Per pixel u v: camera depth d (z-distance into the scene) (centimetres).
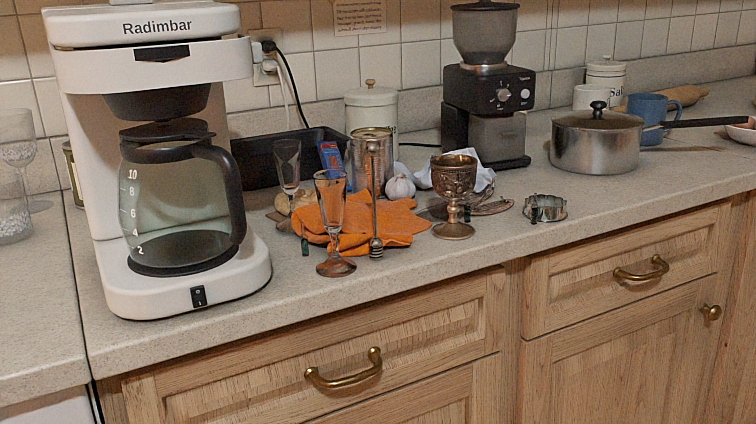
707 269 121.7
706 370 137.2
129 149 69.1
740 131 127.0
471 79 112.7
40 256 89.6
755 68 204.5
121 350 67.6
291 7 128.4
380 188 106.3
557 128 117.4
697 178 111.3
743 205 124.0
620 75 158.8
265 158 111.7
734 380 141.1
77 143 77.5
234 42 66.3
